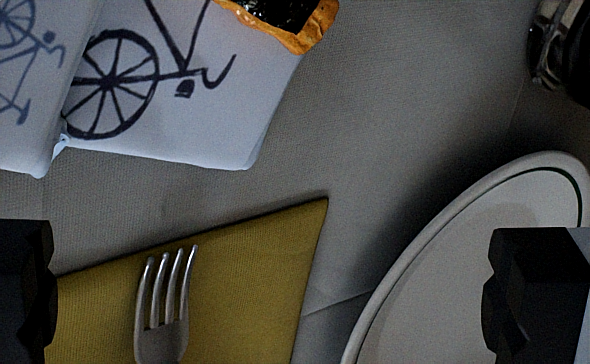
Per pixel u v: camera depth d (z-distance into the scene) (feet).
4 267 0.356
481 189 1.442
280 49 1.039
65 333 1.102
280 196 1.235
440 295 1.624
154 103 0.977
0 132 0.827
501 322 0.407
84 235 1.049
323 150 1.241
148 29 0.922
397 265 1.403
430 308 1.626
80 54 0.849
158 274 1.122
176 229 1.141
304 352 1.482
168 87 0.976
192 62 0.977
